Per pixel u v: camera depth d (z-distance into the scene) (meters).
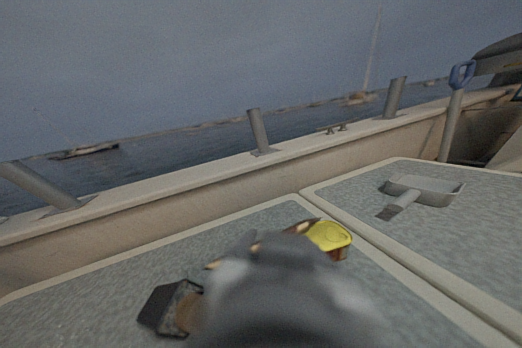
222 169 0.488
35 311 0.279
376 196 0.379
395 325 0.169
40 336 0.237
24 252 0.409
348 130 0.635
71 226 0.414
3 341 0.242
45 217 0.411
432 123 0.732
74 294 0.296
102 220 0.435
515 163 0.559
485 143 1.088
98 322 0.238
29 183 0.378
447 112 0.665
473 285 0.187
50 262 0.450
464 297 0.180
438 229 0.264
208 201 0.527
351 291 0.066
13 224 0.415
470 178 0.368
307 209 0.389
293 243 0.082
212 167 0.537
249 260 0.091
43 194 0.398
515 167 0.538
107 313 0.248
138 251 0.375
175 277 0.284
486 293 0.179
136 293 0.271
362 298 0.062
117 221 0.452
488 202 0.294
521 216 0.255
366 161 0.716
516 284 0.180
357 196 0.395
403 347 0.154
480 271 0.198
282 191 0.629
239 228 0.375
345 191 0.426
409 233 0.268
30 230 0.361
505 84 0.866
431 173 0.421
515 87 0.766
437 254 0.228
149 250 0.370
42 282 0.345
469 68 0.589
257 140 0.535
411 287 0.198
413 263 0.225
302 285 0.056
